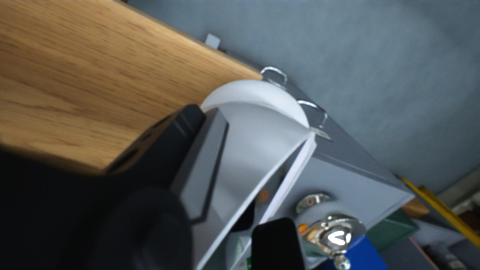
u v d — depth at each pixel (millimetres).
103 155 238
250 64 812
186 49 180
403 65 984
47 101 195
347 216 278
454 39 934
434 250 1024
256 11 790
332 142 409
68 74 183
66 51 172
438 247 1022
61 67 179
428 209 1235
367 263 520
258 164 52
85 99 197
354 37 884
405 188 383
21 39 164
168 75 192
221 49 858
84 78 186
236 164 53
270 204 98
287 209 358
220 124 51
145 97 202
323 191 338
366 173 345
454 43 945
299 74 958
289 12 803
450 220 1238
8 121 203
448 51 965
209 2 758
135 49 176
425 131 1255
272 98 128
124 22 164
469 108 1183
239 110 77
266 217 125
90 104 201
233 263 110
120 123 216
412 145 1316
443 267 976
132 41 172
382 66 976
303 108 567
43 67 177
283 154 55
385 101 1095
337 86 1014
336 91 1030
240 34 832
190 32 810
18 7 152
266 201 77
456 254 1065
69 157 235
